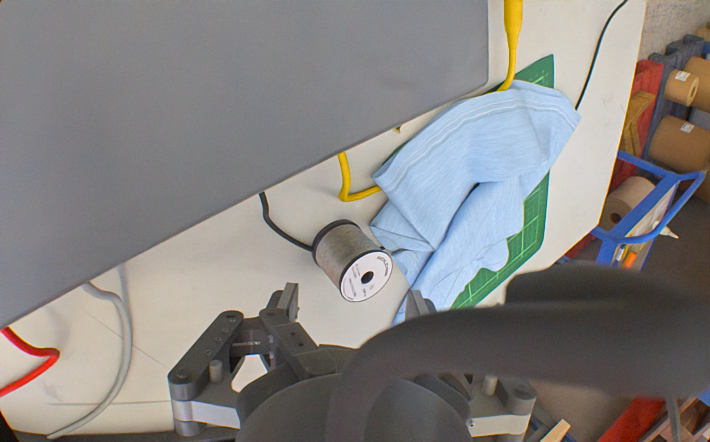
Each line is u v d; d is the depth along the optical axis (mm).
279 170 118
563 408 1840
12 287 87
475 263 431
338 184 289
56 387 231
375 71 120
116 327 239
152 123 91
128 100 85
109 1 73
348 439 51
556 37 348
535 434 1288
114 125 86
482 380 154
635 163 1530
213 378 136
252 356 326
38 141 77
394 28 116
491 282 508
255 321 181
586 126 464
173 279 248
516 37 269
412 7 115
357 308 374
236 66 96
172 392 123
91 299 221
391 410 87
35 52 69
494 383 140
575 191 534
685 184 2631
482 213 350
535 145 314
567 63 378
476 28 133
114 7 74
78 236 92
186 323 271
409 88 130
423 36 123
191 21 85
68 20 70
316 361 133
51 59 71
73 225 90
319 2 99
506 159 317
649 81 2013
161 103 90
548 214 515
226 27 90
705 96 2212
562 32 350
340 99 118
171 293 252
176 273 248
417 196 318
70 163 84
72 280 96
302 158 120
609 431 1592
